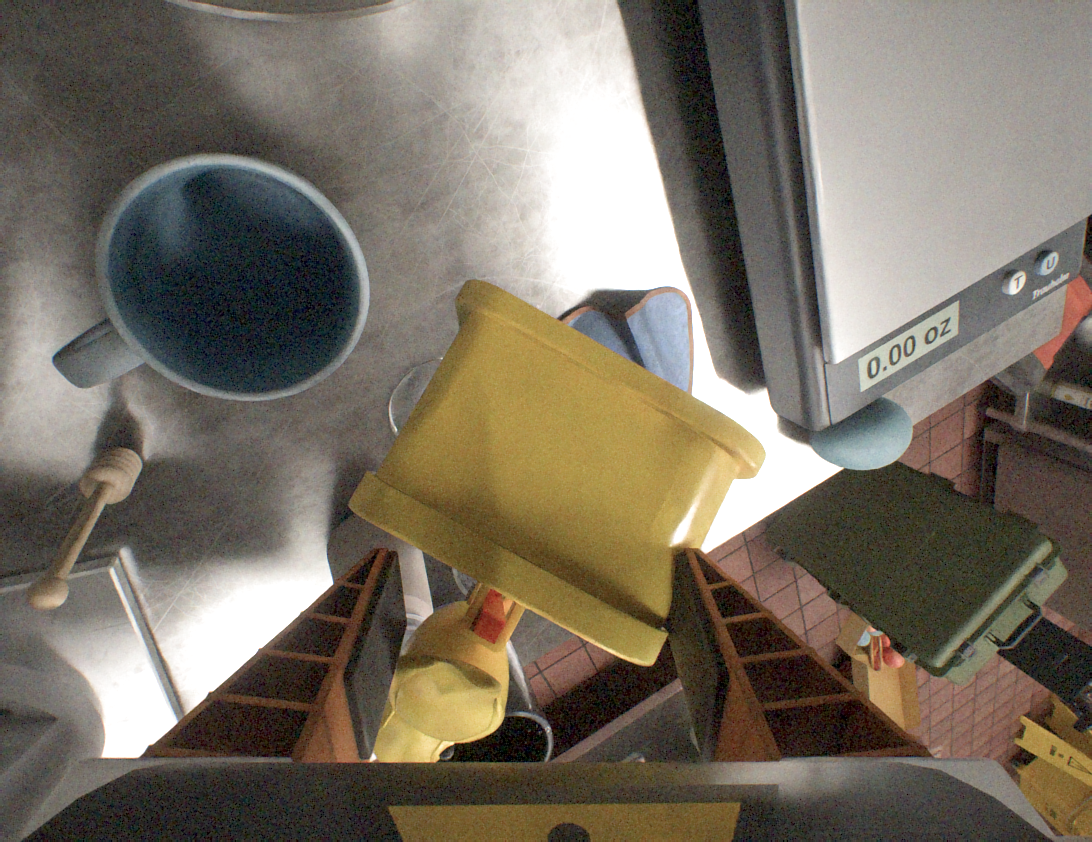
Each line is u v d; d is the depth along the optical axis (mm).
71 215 252
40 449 284
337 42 261
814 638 2311
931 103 296
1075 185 359
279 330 292
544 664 1803
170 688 357
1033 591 1422
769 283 353
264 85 258
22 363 267
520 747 392
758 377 434
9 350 263
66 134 241
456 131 293
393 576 116
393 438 348
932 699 2952
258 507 335
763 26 268
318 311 294
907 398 506
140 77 242
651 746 1769
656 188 344
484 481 114
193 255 267
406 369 334
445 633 125
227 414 308
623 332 364
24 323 261
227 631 360
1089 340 1717
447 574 403
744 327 410
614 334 352
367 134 280
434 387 116
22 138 237
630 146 328
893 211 316
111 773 70
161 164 185
